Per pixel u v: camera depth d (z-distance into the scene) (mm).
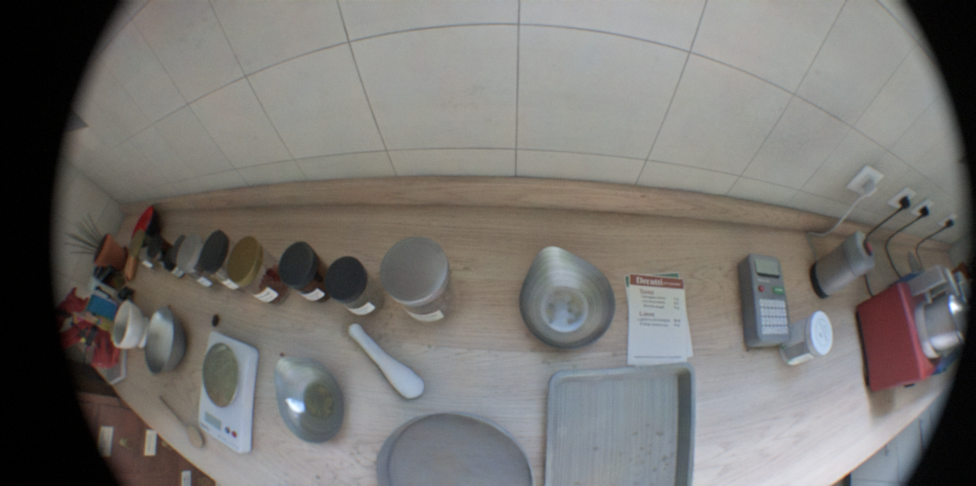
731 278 482
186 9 149
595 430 374
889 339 284
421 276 362
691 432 334
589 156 455
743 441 336
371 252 505
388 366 387
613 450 357
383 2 240
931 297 266
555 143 437
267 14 211
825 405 332
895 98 176
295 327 434
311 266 394
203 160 419
